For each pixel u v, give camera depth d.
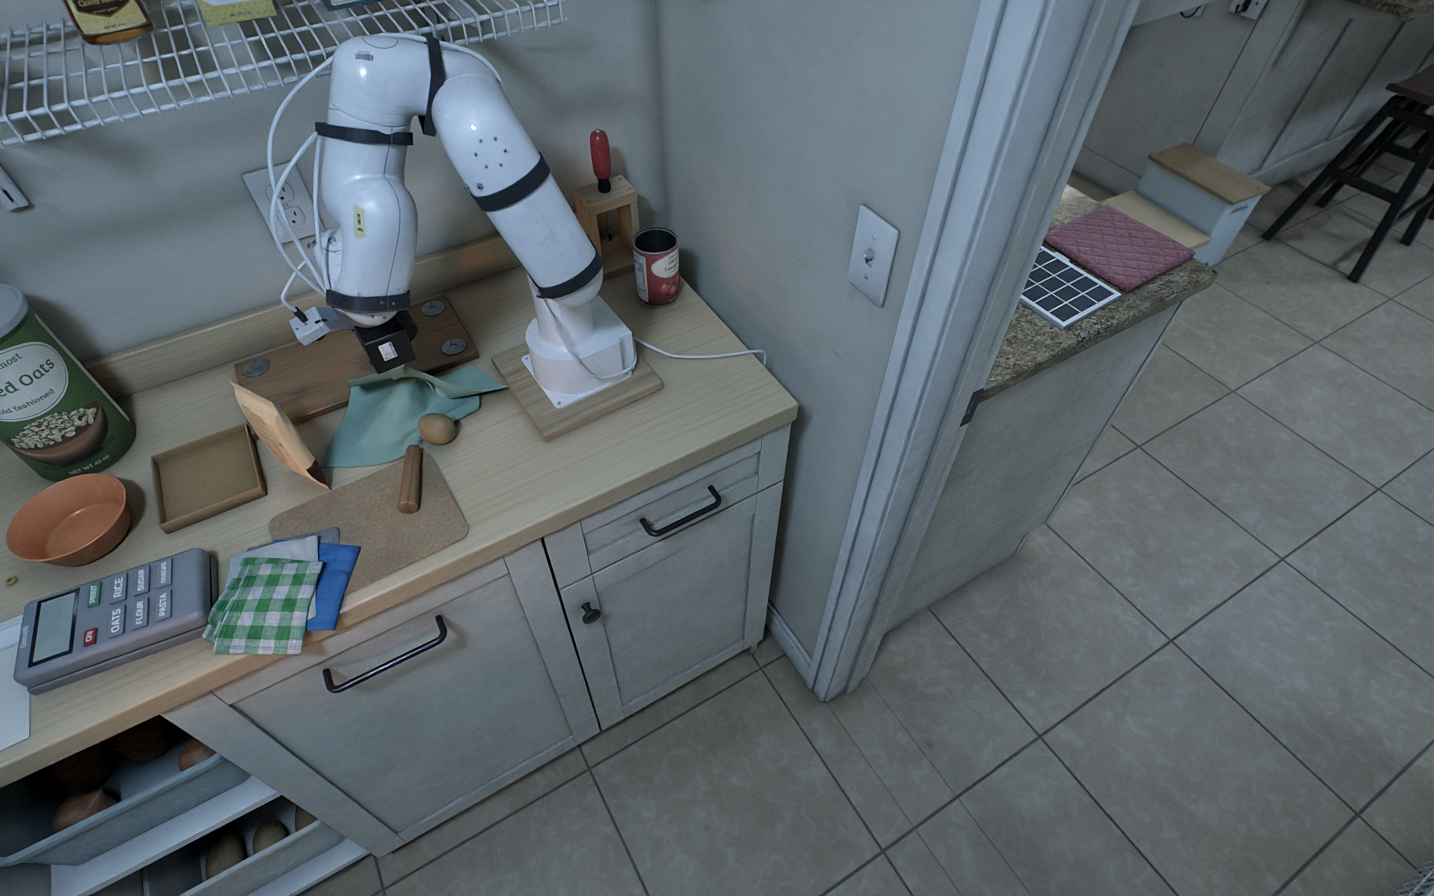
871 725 1.700
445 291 1.290
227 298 1.123
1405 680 1.760
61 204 0.940
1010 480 1.558
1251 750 1.658
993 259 0.814
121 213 0.980
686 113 1.212
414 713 1.161
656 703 1.737
